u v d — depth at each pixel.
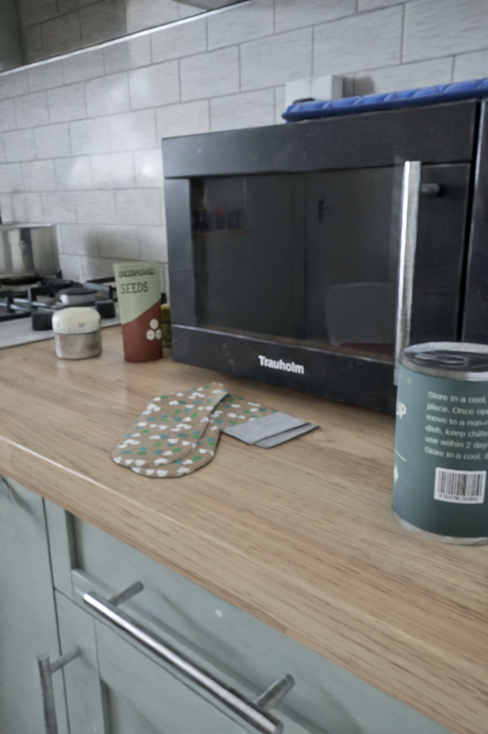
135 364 0.779
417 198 0.442
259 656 0.446
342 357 0.564
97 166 1.346
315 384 0.592
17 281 1.354
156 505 0.420
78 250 1.464
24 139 1.515
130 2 1.170
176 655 0.432
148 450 0.500
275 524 0.392
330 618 0.323
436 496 0.362
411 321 0.467
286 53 0.966
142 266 0.785
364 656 0.313
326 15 0.907
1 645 0.794
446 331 0.491
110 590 0.568
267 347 0.623
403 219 0.449
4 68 1.469
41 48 1.387
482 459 0.350
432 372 0.346
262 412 0.582
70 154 1.402
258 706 0.389
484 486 0.355
